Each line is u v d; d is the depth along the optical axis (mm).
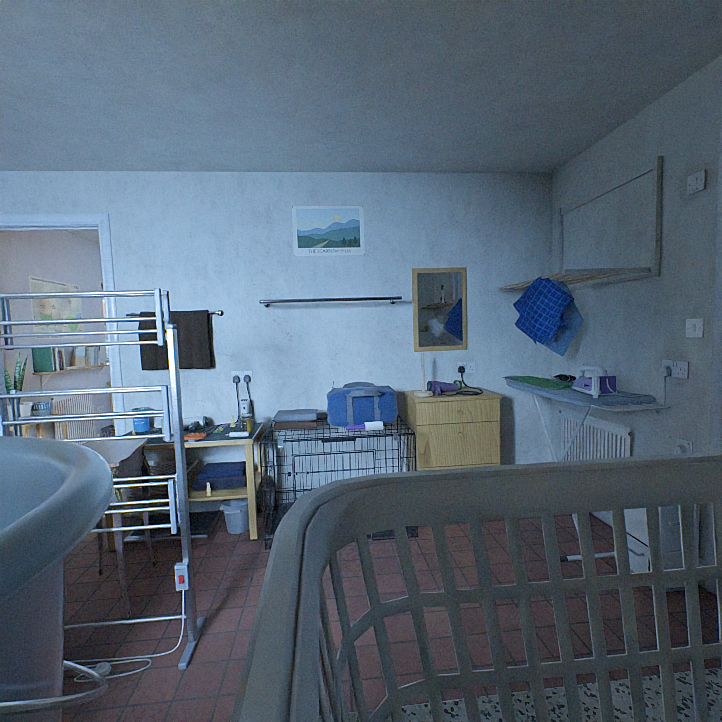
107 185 2668
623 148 2262
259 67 1685
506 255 2961
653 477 314
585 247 2617
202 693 1398
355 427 2415
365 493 288
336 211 2820
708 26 1537
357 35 1523
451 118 2142
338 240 2836
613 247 2369
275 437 2897
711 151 1762
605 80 1855
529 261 2980
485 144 2457
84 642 1655
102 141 2263
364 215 2841
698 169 1825
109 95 1842
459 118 2145
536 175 2938
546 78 1825
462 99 1969
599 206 2473
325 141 2351
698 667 305
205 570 2139
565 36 1565
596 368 2021
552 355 3043
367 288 2881
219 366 2823
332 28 1484
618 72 1799
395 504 295
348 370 2912
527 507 303
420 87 1861
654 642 1555
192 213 2731
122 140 2259
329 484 291
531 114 2129
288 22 1448
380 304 2899
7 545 117
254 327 2826
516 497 303
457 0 1376
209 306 2787
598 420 2456
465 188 2895
